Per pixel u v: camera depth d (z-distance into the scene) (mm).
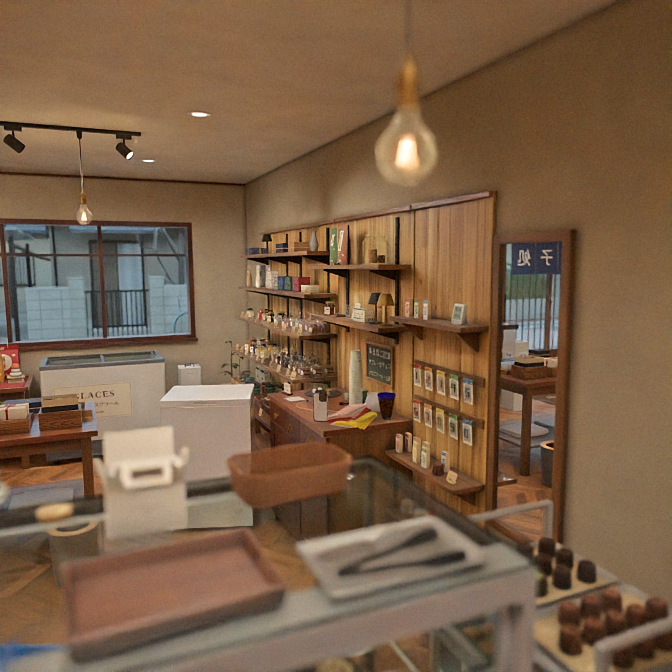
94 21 1996
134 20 1990
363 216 3473
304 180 4464
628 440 1916
